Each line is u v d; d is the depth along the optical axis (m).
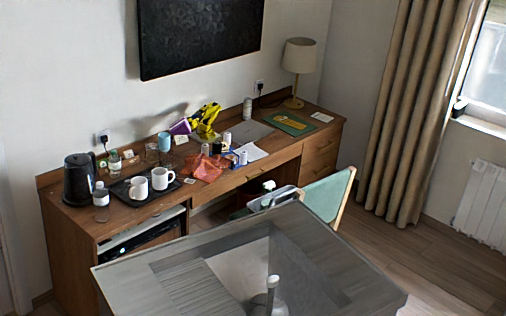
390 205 3.782
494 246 3.489
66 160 2.448
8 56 2.256
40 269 2.847
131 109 2.857
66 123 2.594
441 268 3.503
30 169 2.552
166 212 2.720
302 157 3.420
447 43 3.242
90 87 2.612
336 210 2.854
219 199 3.806
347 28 3.846
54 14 2.330
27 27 2.266
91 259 2.434
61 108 2.540
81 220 2.423
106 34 2.560
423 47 3.240
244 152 2.957
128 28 2.638
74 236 2.488
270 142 3.232
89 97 2.631
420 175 3.619
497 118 3.321
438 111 3.327
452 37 3.083
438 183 3.741
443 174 3.691
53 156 2.616
